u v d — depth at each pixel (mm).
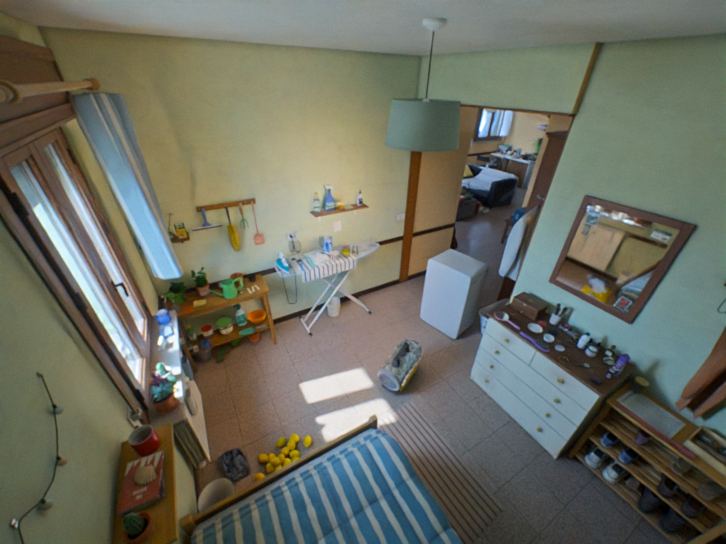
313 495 1638
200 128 2354
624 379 2164
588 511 2099
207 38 2098
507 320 2463
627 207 1900
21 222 980
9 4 1214
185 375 2217
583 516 2074
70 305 1117
